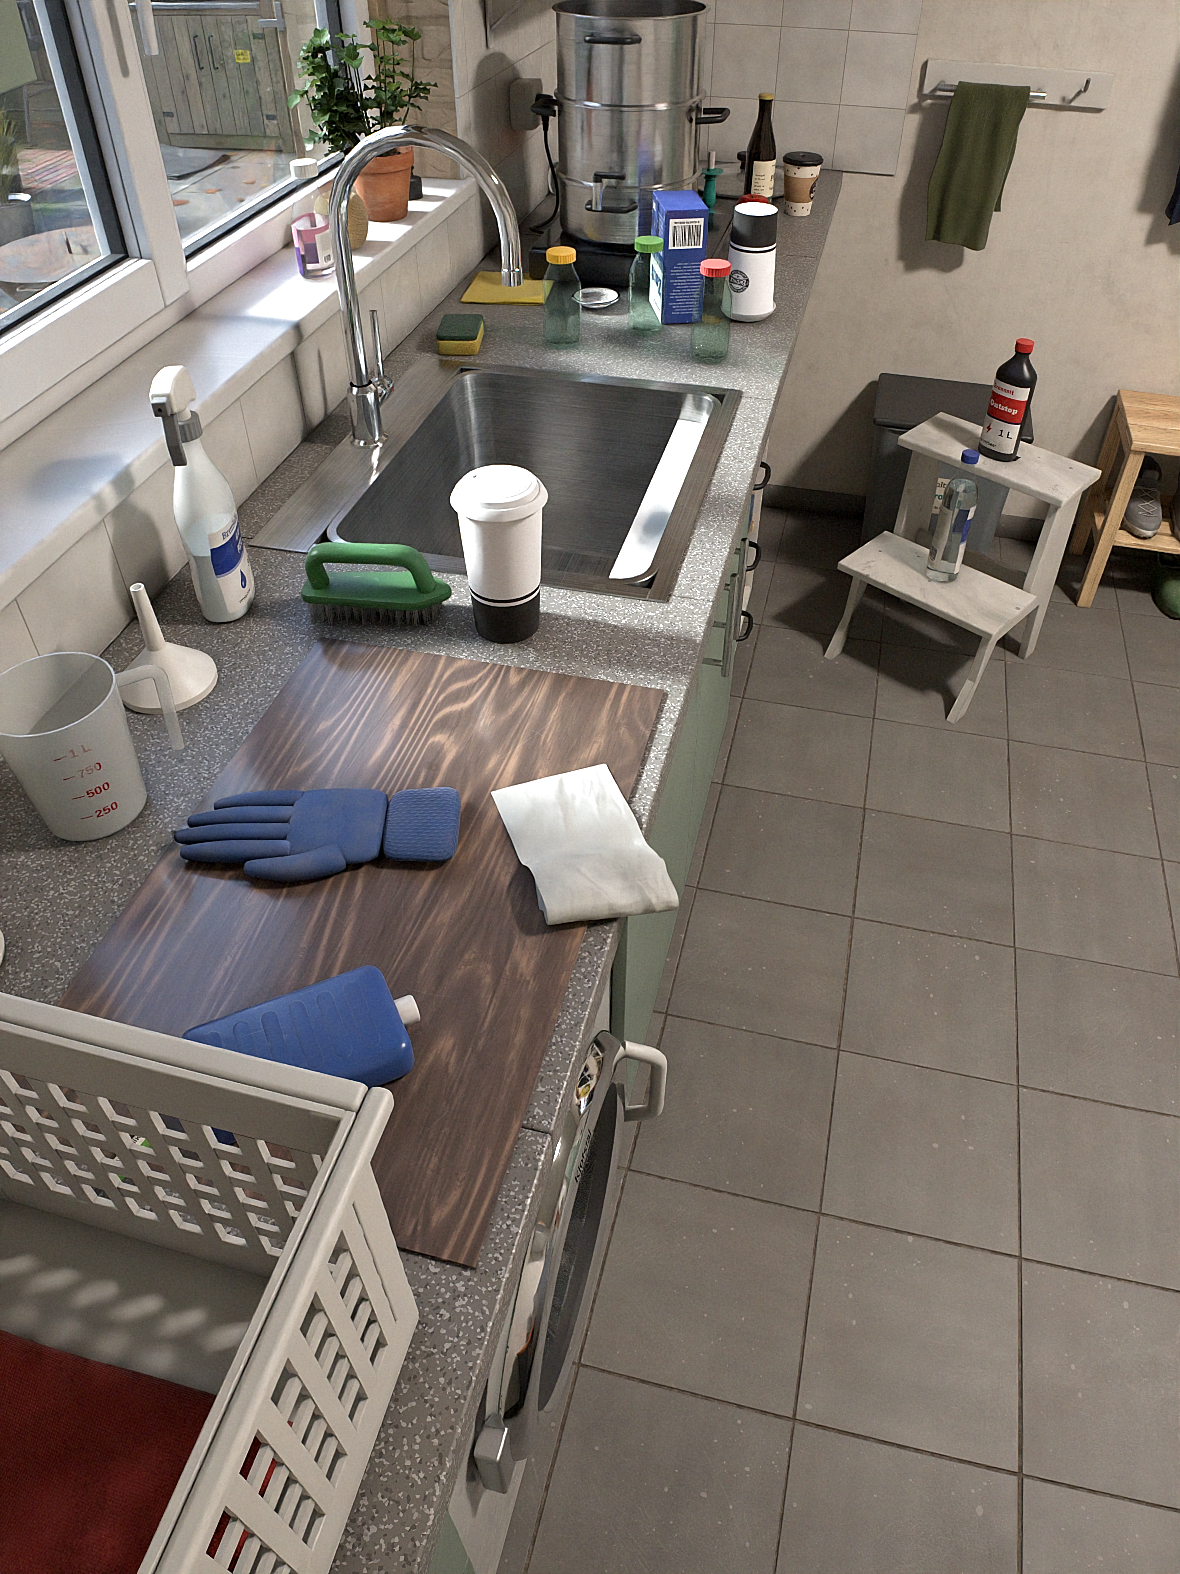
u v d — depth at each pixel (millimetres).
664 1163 1695
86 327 1209
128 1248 681
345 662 1128
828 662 2617
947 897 2083
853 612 2583
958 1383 1453
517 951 857
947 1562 1300
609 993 1374
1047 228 2483
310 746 1033
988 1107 1759
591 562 1798
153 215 1284
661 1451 1398
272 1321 418
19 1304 655
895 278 2647
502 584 1097
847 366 2826
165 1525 366
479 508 1037
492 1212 703
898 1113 1753
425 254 1786
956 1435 1406
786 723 2455
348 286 1337
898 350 2764
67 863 930
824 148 2484
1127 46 2202
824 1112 1756
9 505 1065
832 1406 1436
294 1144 515
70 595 1086
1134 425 2518
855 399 2881
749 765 2355
